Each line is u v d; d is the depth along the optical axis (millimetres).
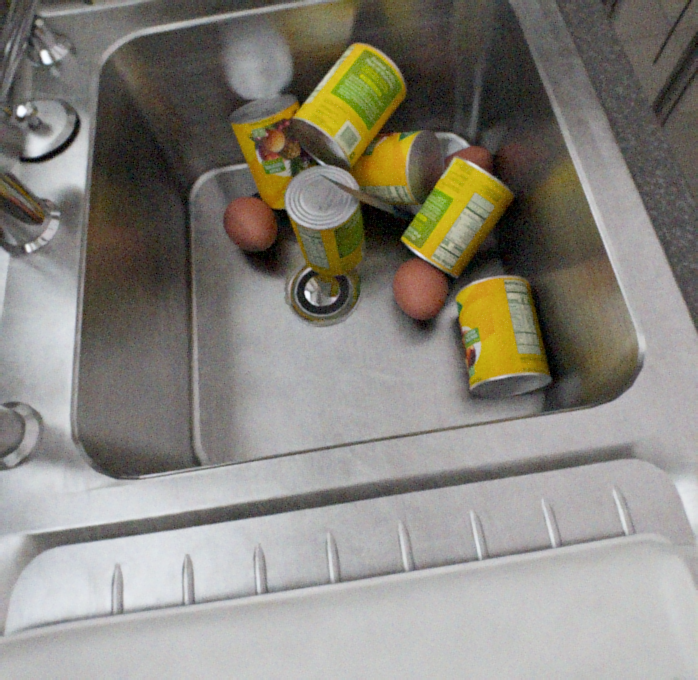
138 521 324
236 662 289
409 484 323
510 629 288
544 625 287
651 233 370
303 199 514
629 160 399
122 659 293
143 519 323
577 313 433
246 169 657
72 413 354
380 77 500
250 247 569
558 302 466
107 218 445
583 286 416
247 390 551
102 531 325
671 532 306
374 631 291
